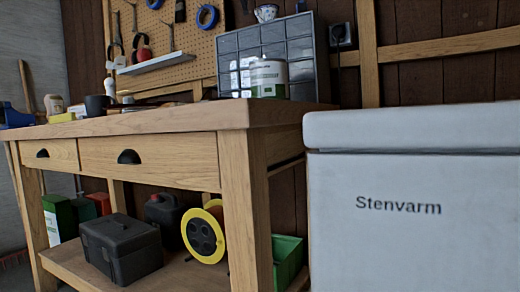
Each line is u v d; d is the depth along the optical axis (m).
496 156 0.287
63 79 2.049
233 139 0.491
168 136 0.596
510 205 0.285
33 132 0.901
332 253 0.406
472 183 0.302
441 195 0.321
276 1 1.075
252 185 0.492
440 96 0.826
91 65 1.864
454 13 0.776
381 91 0.920
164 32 1.321
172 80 1.327
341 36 0.865
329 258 0.410
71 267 1.073
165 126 0.516
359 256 0.385
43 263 1.224
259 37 0.900
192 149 0.562
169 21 1.294
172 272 1.028
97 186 2.020
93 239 1.017
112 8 1.534
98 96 0.849
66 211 1.433
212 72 1.192
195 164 0.563
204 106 0.459
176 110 0.495
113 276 0.933
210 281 0.960
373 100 0.890
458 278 0.320
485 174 0.294
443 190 0.319
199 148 0.552
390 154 0.355
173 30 1.287
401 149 0.358
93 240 1.019
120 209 1.630
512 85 0.729
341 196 0.389
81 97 1.993
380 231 0.365
